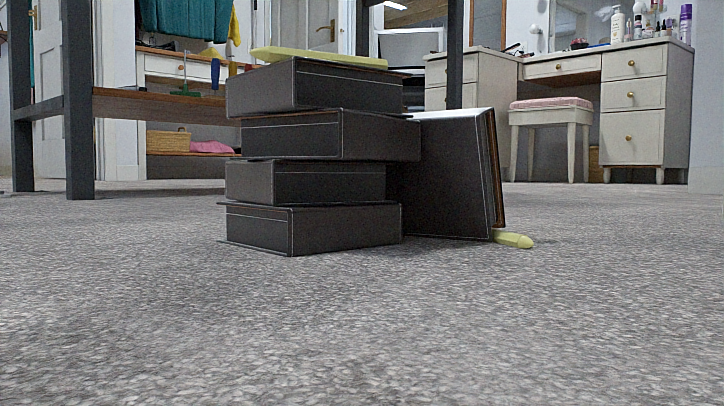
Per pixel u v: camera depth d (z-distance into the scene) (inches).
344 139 15.89
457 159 19.41
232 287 12.11
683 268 14.86
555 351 7.95
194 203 41.50
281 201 17.29
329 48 145.70
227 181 20.76
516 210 36.32
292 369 7.16
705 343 8.36
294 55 16.78
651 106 111.66
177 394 6.35
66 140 44.62
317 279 13.05
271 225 17.33
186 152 132.65
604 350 8.00
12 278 12.94
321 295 11.39
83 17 43.99
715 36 63.63
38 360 7.44
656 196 58.39
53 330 8.81
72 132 43.85
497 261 15.81
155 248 17.95
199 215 30.81
